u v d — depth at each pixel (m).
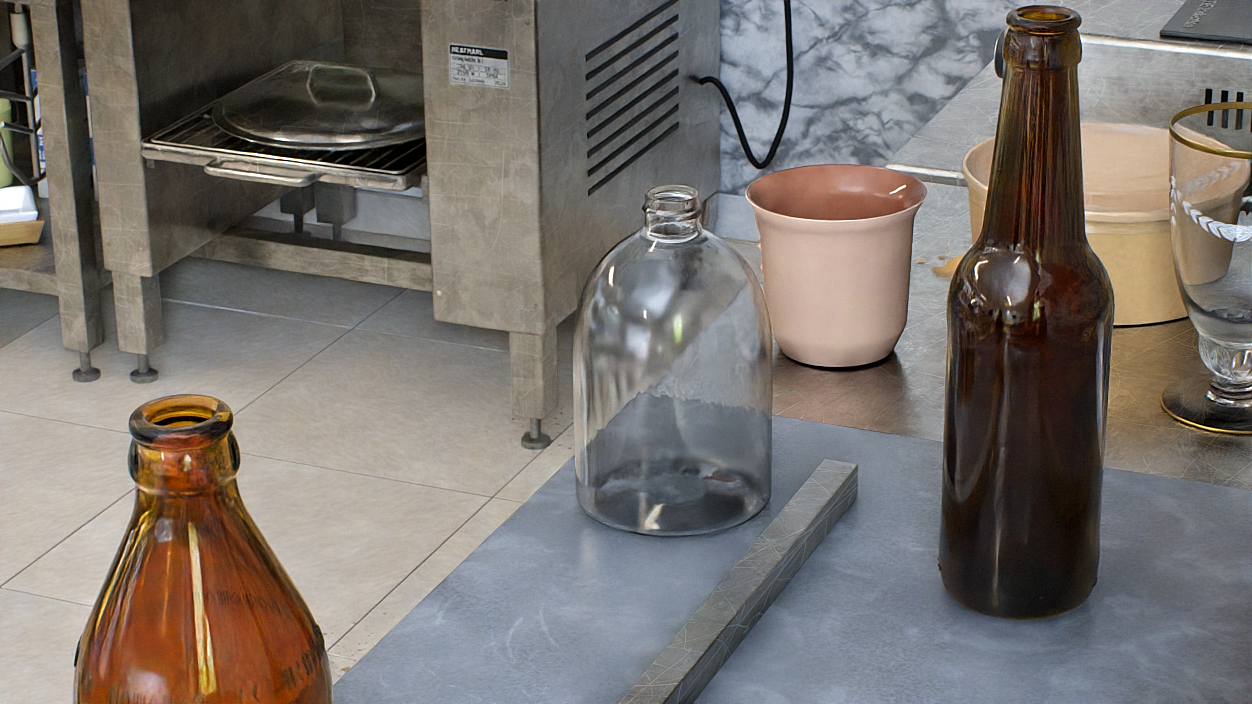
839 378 1.338
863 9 3.726
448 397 3.583
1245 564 1.070
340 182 3.347
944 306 1.425
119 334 3.616
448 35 3.246
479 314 3.371
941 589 1.053
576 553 1.085
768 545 1.057
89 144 3.865
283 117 3.446
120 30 3.431
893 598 1.047
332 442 3.455
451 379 3.639
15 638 2.982
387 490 3.322
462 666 1.001
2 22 4.210
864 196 1.378
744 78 3.833
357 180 3.335
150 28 3.466
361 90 3.525
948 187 1.601
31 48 3.568
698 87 3.717
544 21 3.214
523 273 3.324
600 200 3.450
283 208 4.121
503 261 3.329
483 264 3.342
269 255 3.687
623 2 3.430
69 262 3.576
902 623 1.028
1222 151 1.220
